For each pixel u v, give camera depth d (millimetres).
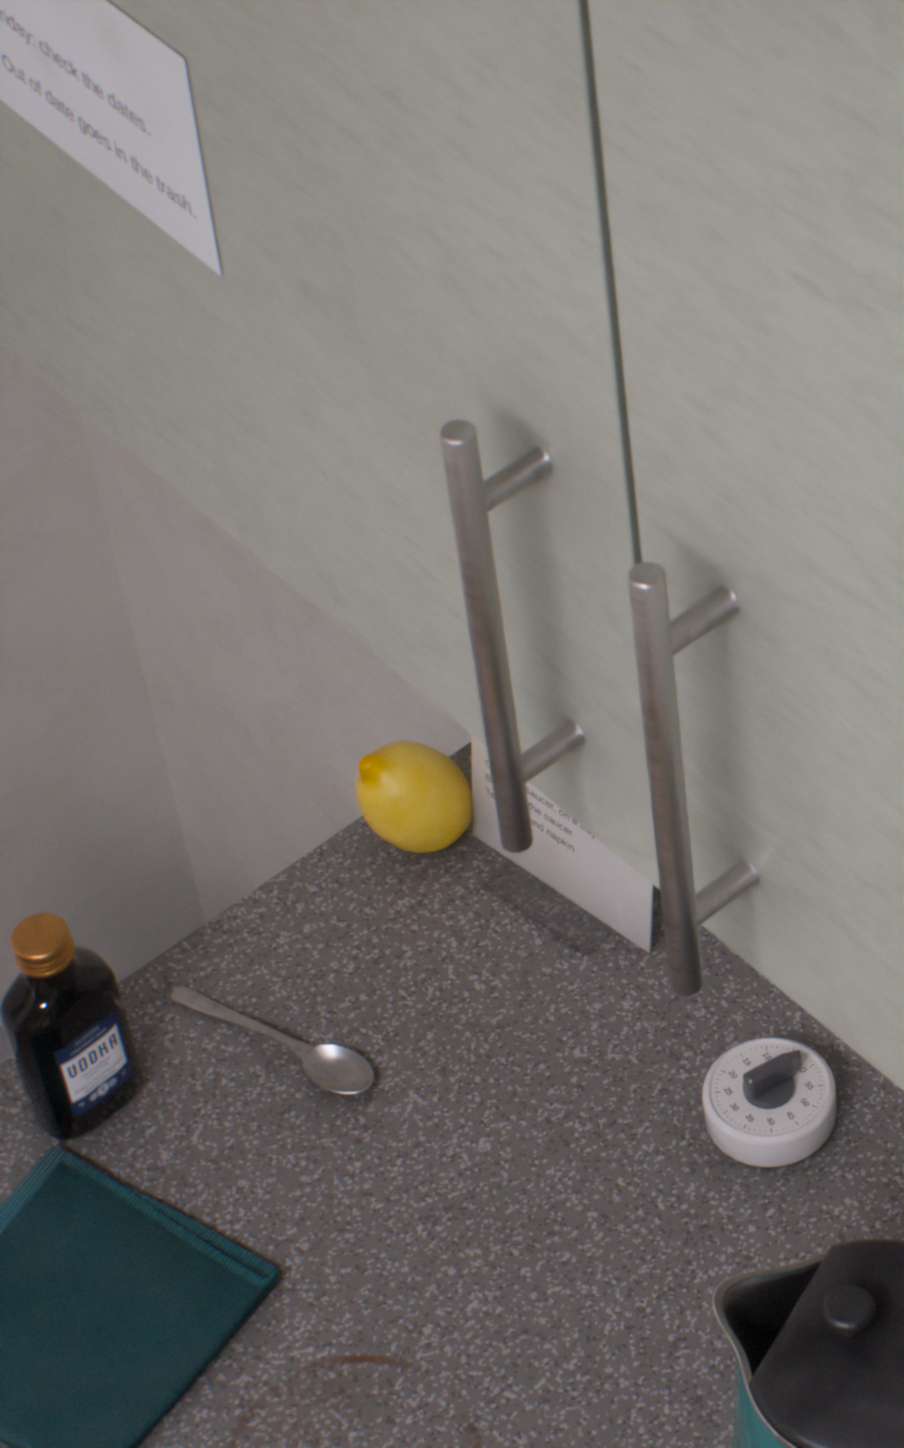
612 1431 1802
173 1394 1810
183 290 1351
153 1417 1802
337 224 1219
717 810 1245
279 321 1299
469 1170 1912
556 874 2025
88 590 2590
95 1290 1853
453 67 1098
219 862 2787
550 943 2013
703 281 1055
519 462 1193
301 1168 1915
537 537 1235
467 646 1330
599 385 1140
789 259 1012
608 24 1016
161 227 1332
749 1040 1930
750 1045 1928
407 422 1263
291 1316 1853
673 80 1007
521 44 1059
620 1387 1819
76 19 1289
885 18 913
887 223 965
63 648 2604
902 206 955
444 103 1115
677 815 1191
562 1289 1860
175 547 2486
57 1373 1820
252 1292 1850
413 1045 1968
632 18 1005
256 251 1281
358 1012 1985
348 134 1176
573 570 1227
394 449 1284
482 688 1244
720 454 1105
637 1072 1952
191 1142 1929
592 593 1226
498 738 1261
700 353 1080
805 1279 1618
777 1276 1608
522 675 1307
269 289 1291
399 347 1235
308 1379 1827
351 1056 1957
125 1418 1801
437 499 1280
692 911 1230
